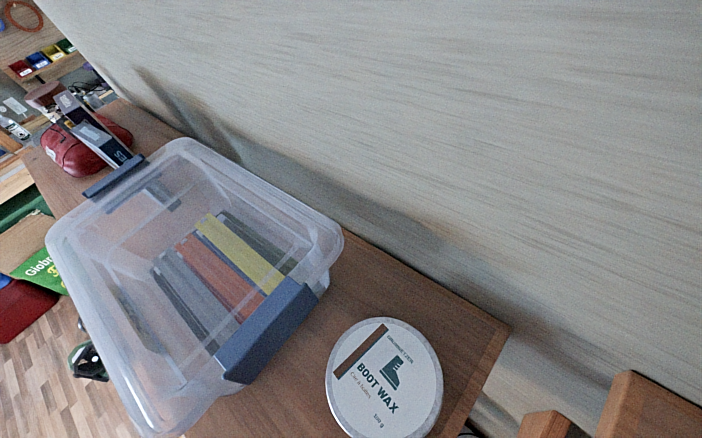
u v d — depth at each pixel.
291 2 0.145
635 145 0.095
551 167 0.119
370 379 0.205
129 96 0.626
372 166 0.205
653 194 0.102
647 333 0.151
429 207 0.196
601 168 0.107
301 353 0.262
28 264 2.046
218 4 0.185
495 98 0.113
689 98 0.079
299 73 0.182
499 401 0.455
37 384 2.066
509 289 0.205
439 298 0.267
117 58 0.454
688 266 0.112
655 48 0.076
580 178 0.114
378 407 0.194
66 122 0.451
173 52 0.290
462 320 0.252
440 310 0.260
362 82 0.153
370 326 0.227
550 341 0.220
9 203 2.113
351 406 0.198
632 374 0.177
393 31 0.121
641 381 0.175
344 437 0.220
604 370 0.201
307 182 0.310
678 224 0.103
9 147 2.068
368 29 0.128
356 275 0.297
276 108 0.235
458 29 0.104
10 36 2.092
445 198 0.178
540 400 0.330
